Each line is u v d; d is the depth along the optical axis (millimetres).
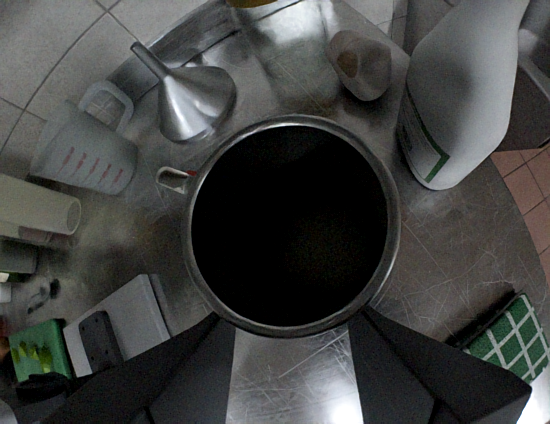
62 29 177
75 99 276
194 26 255
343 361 173
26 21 135
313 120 88
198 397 58
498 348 120
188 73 227
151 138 289
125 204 280
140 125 303
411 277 171
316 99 225
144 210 267
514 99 221
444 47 84
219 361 78
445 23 75
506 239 148
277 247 201
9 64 162
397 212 73
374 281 71
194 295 225
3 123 220
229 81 252
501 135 92
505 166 848
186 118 242
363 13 325
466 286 154
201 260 98
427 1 263
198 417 55
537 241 736
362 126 206
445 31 77
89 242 295
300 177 163
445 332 153
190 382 55
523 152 817
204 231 108
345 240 186
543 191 753
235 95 258
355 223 186
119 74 267
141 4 207
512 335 118
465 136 100
